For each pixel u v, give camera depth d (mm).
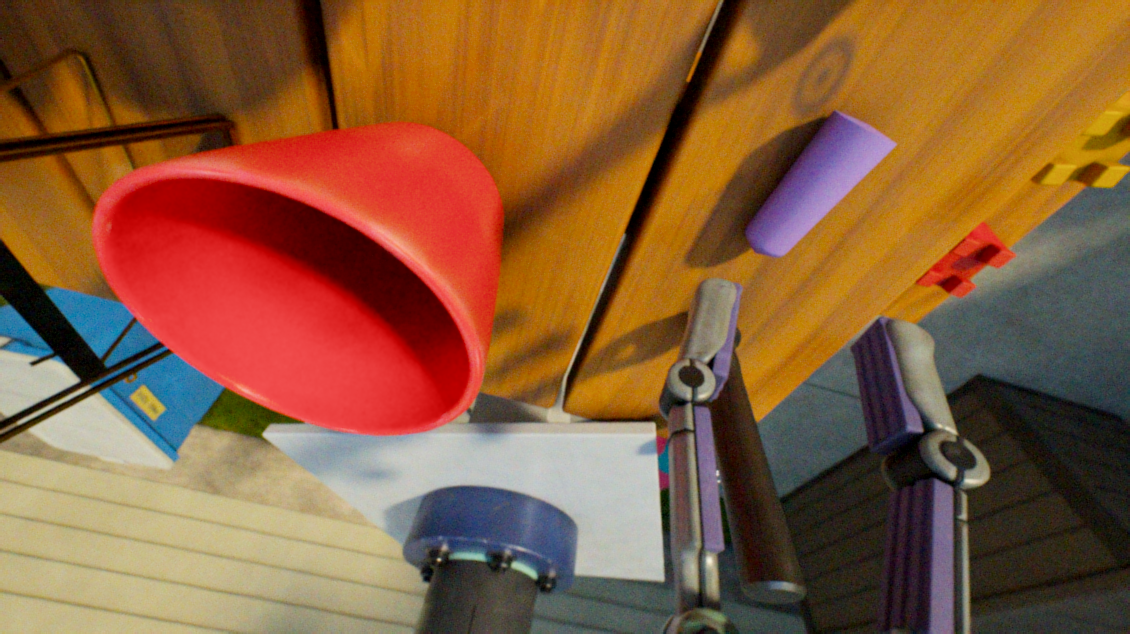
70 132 128
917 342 99
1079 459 1003
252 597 1608
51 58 144
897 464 89
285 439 327
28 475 1697
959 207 160
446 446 304
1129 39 121
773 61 134
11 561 1499
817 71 135
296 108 163
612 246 191
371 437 308
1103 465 1011
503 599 316
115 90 166
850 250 178
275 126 169
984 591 1047
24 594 1451
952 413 1239
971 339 1111
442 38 140
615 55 138
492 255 136
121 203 89
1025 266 946
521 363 258
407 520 429
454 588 316
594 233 187
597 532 391
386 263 196
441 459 320
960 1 119
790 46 131
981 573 1063
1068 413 1164
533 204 180
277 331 150
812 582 1568
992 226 460
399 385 157
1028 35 123
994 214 451
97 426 1195
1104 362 1114
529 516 335
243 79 157
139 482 1780
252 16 142
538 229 189
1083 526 906
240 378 137
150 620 1483
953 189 156
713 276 196
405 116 160
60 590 1481
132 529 1660
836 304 199
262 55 150
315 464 354
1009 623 1029
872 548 1371
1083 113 135
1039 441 1018
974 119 139
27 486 1667
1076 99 132
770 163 157
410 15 137
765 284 196
